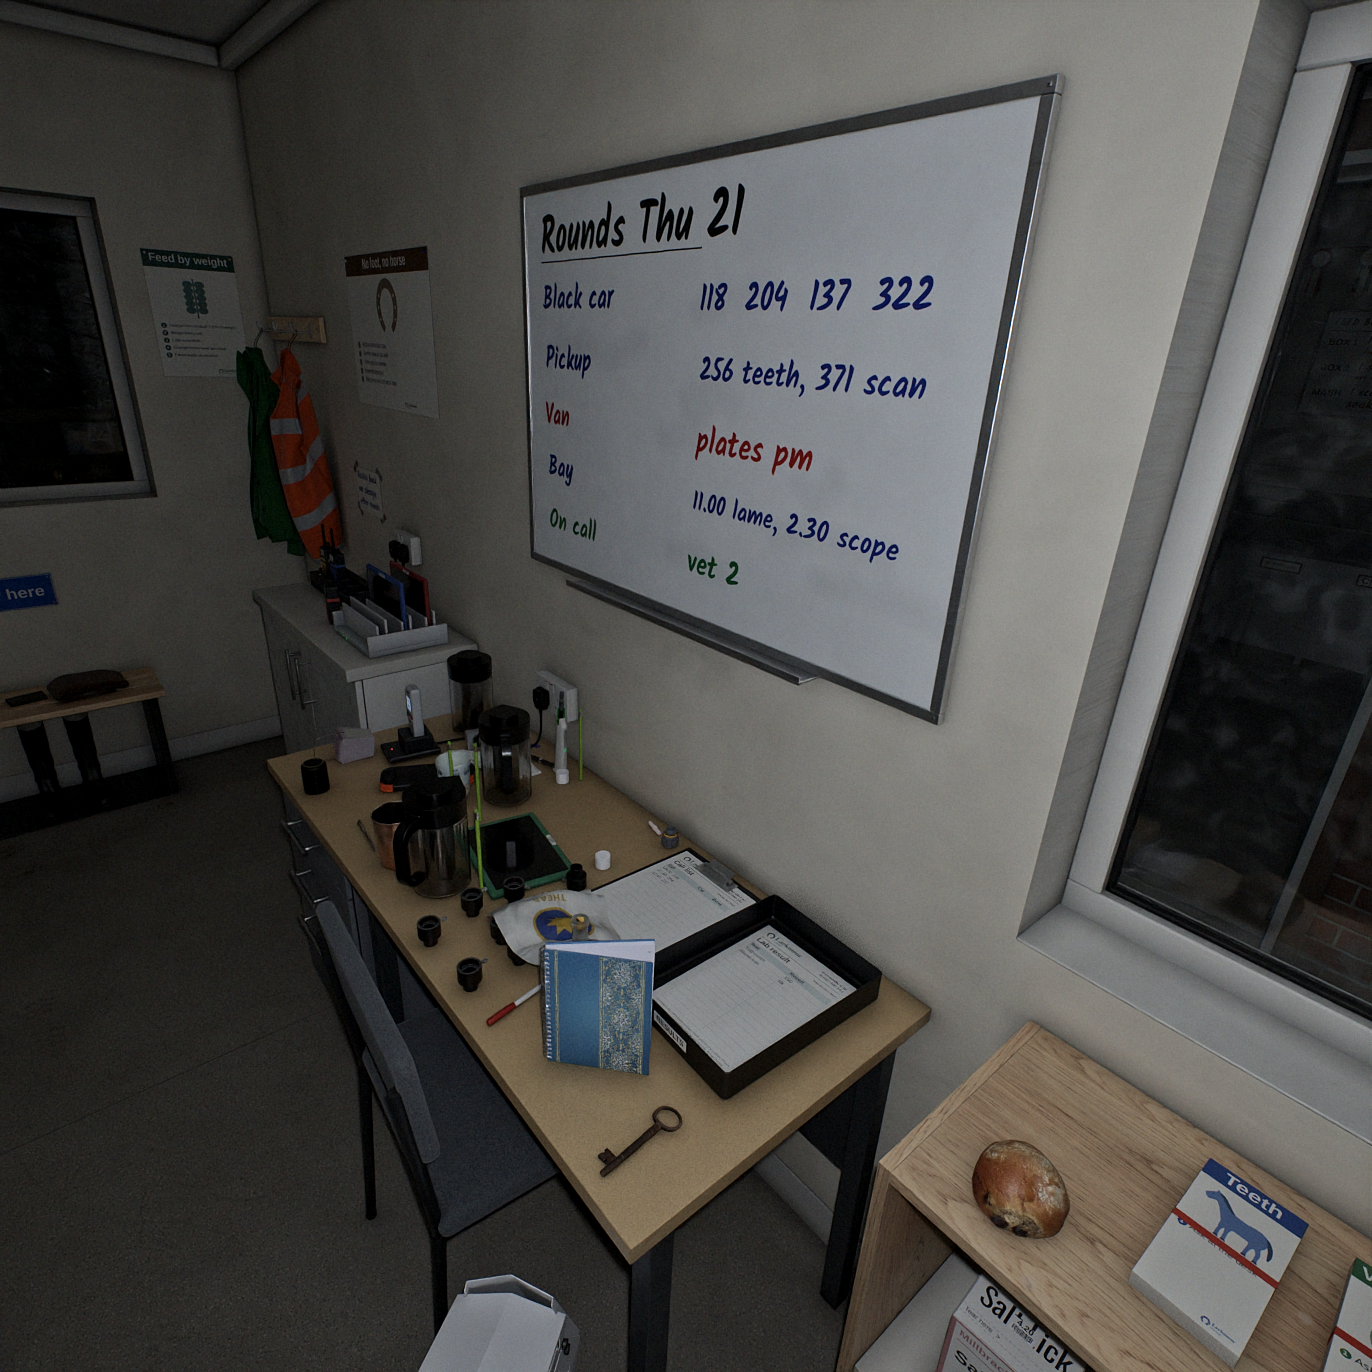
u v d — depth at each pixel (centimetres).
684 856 168.3
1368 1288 83.1
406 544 252.1
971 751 115.9
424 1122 114.9
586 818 180.9
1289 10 78.6
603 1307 156.7
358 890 157.6
